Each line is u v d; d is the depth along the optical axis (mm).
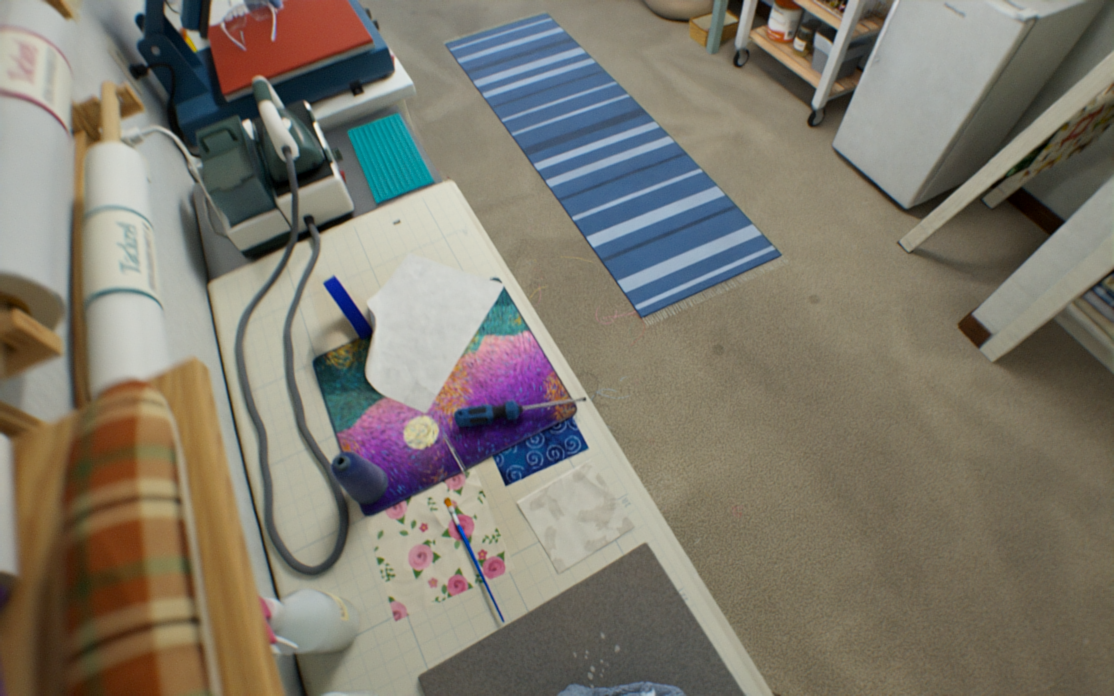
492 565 747
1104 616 1412
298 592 630
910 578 1503
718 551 1577
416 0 3265
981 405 1756
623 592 710
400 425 854
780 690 1386
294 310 970
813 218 2198
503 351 912
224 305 996
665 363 1894
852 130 2211
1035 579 1476
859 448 1707
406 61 2911
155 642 235
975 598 1463
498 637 689
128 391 311
